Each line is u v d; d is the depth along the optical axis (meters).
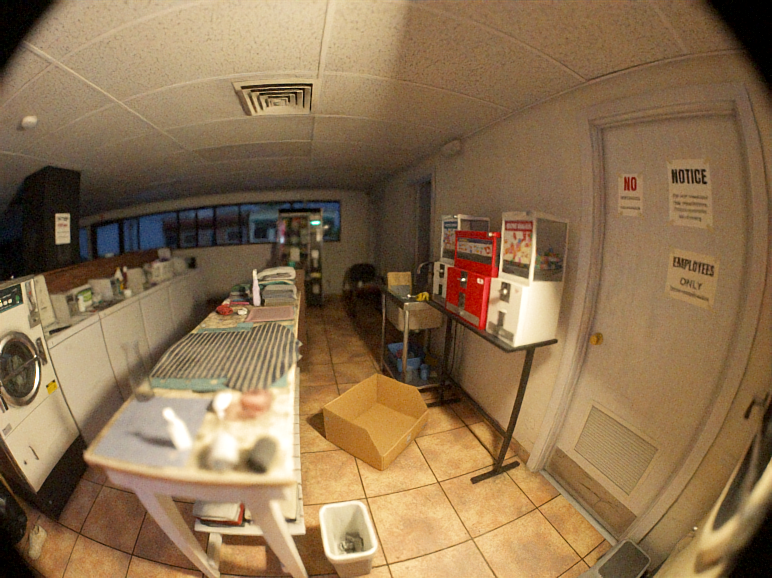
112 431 0.504
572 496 1.123
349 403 1.957
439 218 2.656
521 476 1.385
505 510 1.154
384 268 4.716
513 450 1.616
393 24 0.725
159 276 2.766
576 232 1.155
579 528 0.892
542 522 1.013
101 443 0.441
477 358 2.127
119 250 4.327
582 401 1.193
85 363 1.206
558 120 1.106
